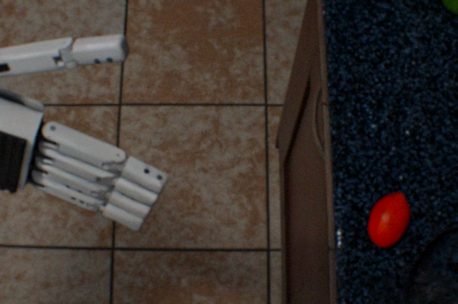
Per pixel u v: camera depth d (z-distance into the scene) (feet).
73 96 5.145
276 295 4.697
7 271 4.714
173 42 5.298
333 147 1.880
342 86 1.932
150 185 1.455
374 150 1.873
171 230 4.833
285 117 4.171
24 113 1.401
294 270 3.859
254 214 4.879
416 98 1.925
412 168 1.858
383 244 1.734
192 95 5.159
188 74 5.213
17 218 4.839
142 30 5.328
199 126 5.082
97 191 1.538
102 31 5.323
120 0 5.413
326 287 2.509
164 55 5.261
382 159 1.865
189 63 5.242
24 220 4.835
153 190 1.467
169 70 5.222
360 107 1.913
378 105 1.916
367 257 1.779
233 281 4.725
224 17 5.374
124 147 5.022
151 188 1.463
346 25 1.995
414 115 1.908
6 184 1.544
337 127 1.893
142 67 5.227
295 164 3.866
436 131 1.894
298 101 3.478
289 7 5.411
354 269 1.769
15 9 5.384
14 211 4.855
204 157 5.007
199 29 5.337
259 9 5.402
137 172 1.442
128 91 5.163
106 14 5.372
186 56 5.261
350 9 2.013
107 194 1.555
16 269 4.720
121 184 1.492
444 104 1.921
